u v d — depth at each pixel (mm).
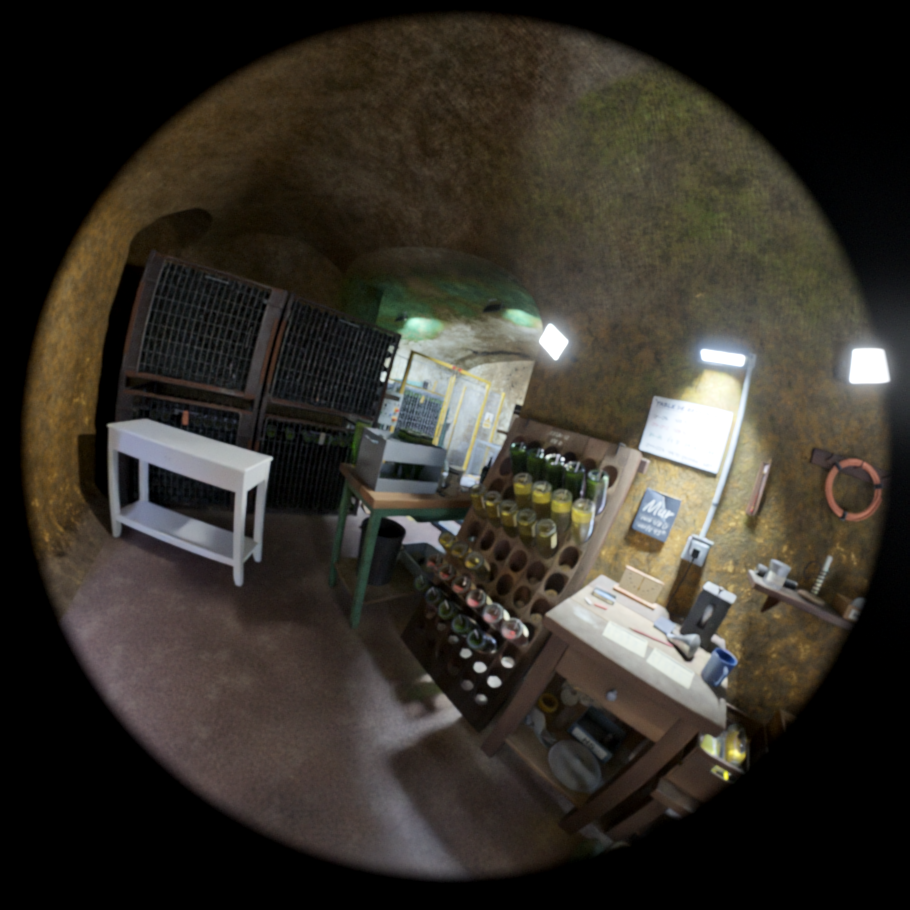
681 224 834
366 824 495
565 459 1319
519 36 490
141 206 915
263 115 855
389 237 2180
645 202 877
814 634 505
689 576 933
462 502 1672
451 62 664
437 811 596
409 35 530
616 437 1278
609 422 1313
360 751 770
